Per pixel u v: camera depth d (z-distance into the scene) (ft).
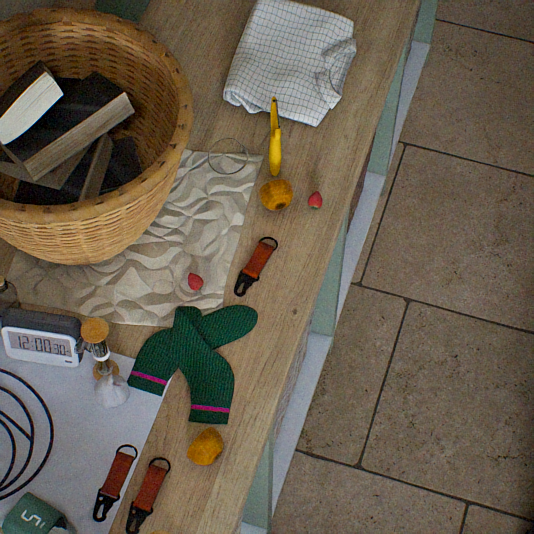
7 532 5.042
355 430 8.578
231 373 5.612
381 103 6.526
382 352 8.920
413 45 10.184
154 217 5.634
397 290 9.212
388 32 6.803
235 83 6.419
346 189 6.207
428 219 9.572
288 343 5.716
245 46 6.665
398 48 6.738
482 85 10.334
